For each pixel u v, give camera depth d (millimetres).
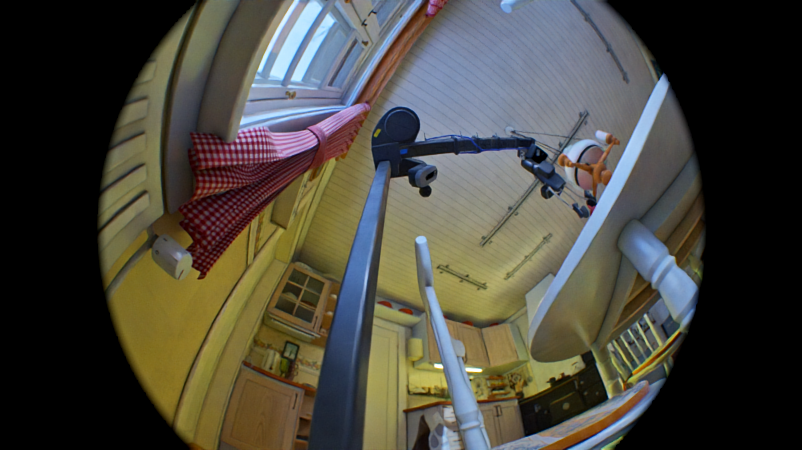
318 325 1825
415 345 2376
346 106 1243
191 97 158
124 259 114
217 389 796
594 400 991
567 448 112
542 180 583
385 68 1216
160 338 213
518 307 3202
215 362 899
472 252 2471
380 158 674
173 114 140
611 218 221
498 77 1411
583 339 496
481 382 2538
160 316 222
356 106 1103
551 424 1218
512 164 1862
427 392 1920
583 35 949
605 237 241
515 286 2867
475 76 1427
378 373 2045
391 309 2604
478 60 1341
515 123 1635
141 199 112
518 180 1952
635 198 198
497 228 2259
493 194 2048
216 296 550
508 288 2884
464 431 206
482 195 2057
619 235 239
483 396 2109
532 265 2632
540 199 2064
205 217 233
